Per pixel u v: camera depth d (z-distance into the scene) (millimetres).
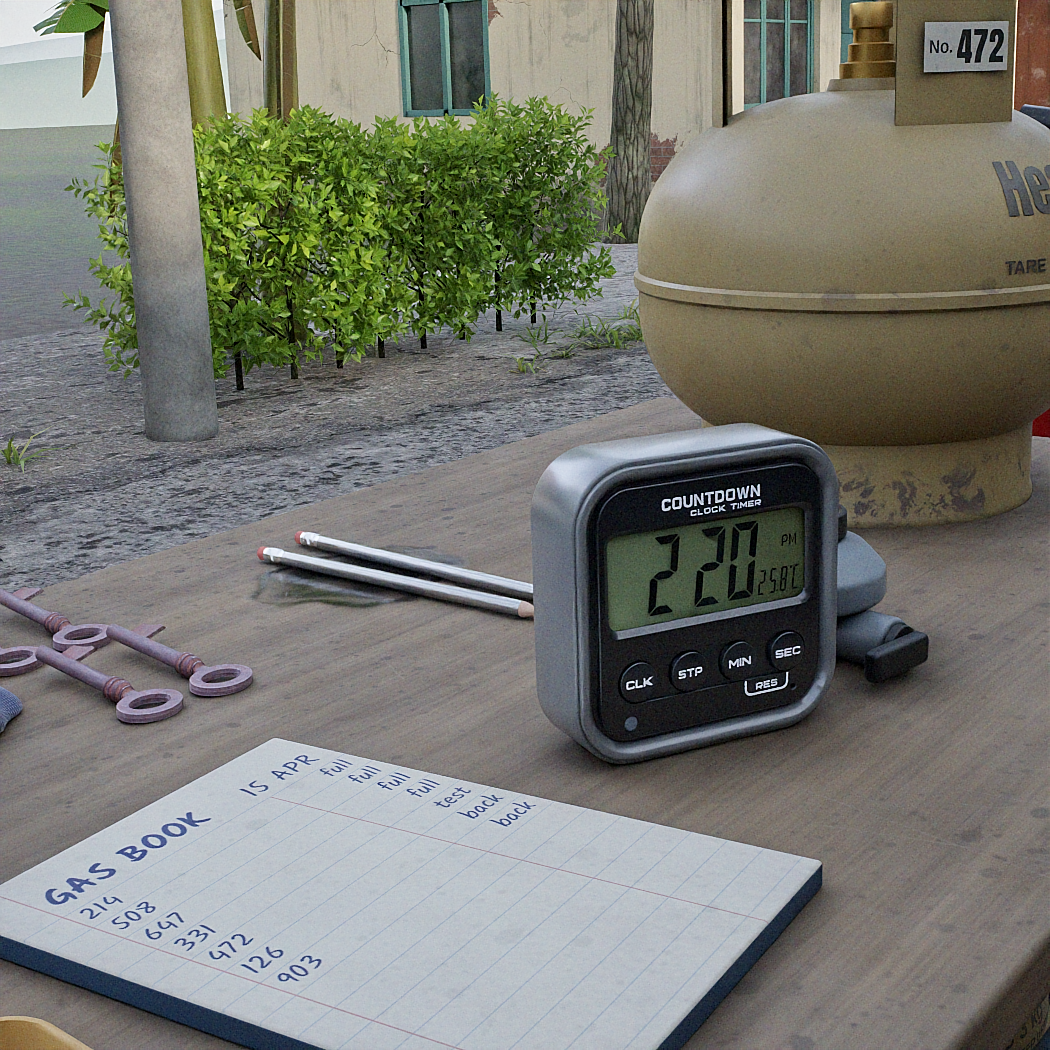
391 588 777
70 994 434
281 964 428
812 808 530
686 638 566
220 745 599
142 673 677
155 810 524
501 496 951
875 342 798
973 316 796
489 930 442
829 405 822
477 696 639
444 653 689
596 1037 391
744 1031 407
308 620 739
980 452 859
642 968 421
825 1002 418
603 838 494
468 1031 395
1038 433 1252
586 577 542
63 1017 423
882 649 622
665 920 444
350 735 604
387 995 412
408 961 428
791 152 815
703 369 855
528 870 476
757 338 821
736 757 573
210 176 6292
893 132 806
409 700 637
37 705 645
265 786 540
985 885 475
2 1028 349
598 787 552
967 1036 404
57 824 537
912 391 809
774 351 818
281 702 640
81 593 791
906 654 629
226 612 754
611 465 539
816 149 809
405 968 425
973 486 862
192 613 754
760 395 838
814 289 800
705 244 832
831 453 854
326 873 478
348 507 938
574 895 460
